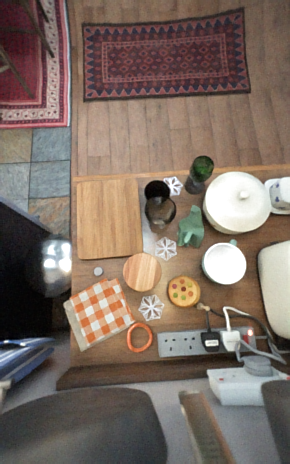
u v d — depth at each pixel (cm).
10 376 60.9
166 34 219.8
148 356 70.6
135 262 64.7
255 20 222.2
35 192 181.3
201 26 221.5
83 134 194.2
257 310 74.0
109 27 221.0
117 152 190.3
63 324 157.8
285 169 86.2
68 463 22.0
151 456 25.6
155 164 187.8
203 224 80.9
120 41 217.7
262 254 74.0
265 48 215.9
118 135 194.2
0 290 98.5
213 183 73.2
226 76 208.9
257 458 35.4
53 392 58.1
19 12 220.7
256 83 207.6
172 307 74.0
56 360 86.1
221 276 74.9
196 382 57.2
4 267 102.2
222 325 72.9
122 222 78.8
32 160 188.1
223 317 72.9
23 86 192.3
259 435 39.0
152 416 28.9
